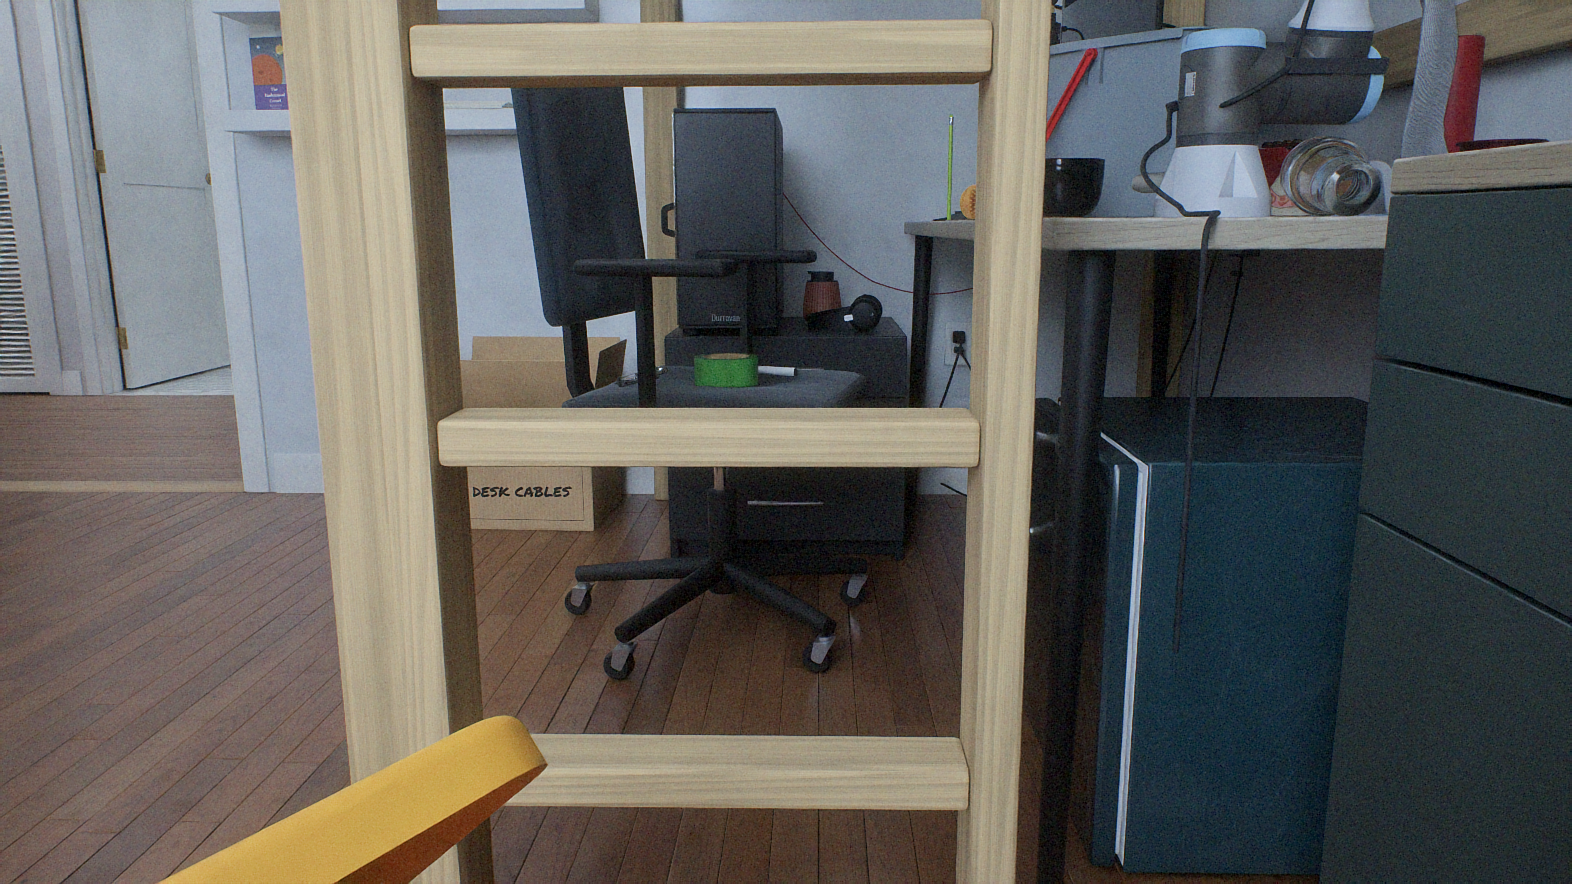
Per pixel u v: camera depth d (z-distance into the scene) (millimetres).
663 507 2866
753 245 2268
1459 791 707
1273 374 2264
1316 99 1217
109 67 4795
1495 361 670
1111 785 1198
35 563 2413
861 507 2364
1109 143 1631
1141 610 1157
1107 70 1612
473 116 2673
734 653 1888
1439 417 730
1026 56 758
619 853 1289
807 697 1712
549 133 1736
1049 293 2888
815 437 828
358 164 909
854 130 2819
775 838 1319
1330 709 1173
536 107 1707
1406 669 771
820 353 2300
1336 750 875
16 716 1657
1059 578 1097
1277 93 1208
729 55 774
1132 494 1132
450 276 872
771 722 1626
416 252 800
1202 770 1191
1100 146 1642
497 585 2251
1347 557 1139
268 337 2969
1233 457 1148
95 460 3476
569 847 1301
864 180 2843
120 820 1365
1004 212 779
